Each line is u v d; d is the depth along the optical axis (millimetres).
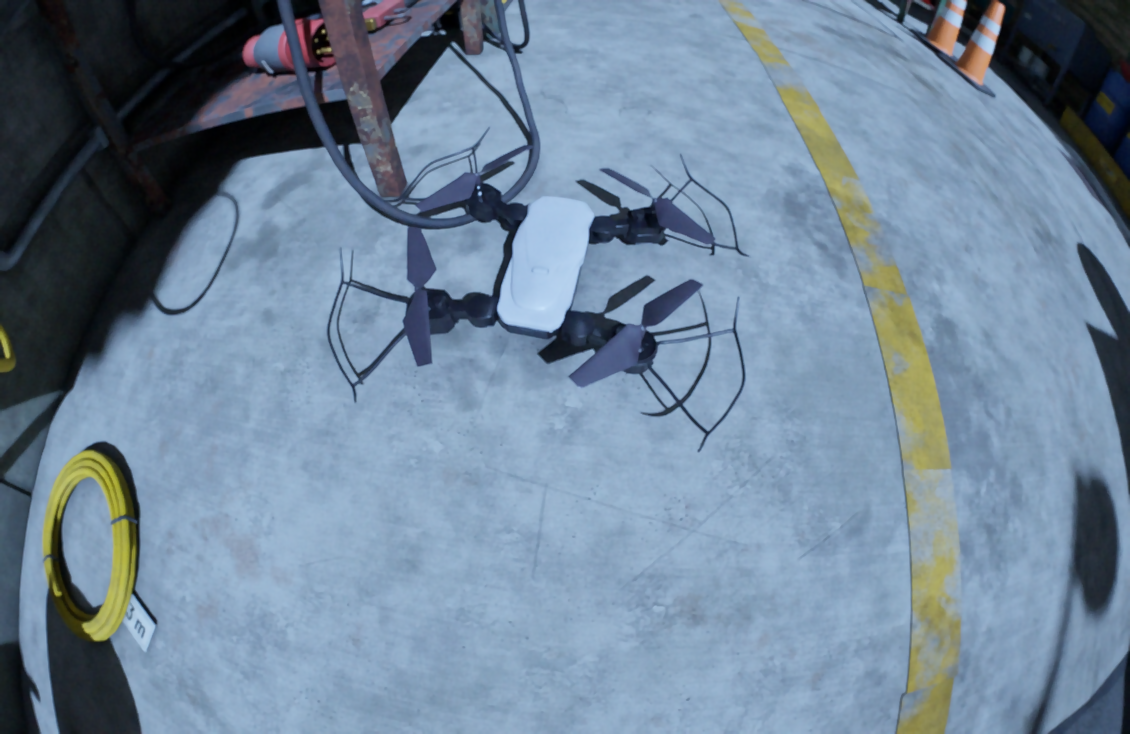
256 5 556
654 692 270
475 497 344
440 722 258
